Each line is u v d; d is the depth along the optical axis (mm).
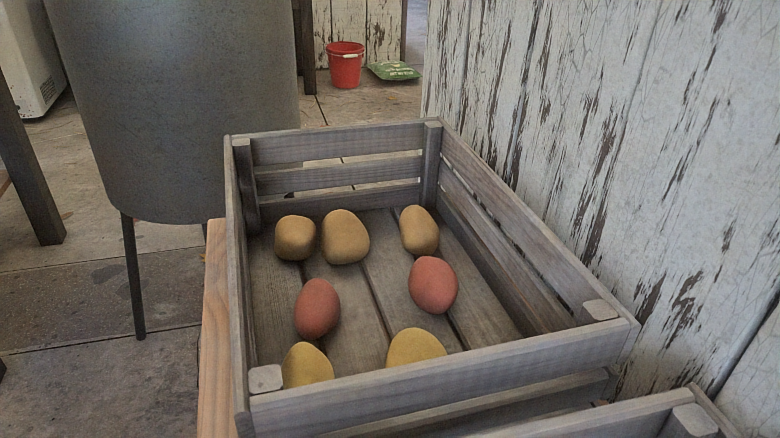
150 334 1389
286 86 1115
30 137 2437
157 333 1393
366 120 2702
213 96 974
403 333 487
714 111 358
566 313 461
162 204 1078
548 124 576
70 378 1257
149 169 1031
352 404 327
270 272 623
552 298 477
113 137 1008
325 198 713
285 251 615
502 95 670
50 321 1421
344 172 698
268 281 608
